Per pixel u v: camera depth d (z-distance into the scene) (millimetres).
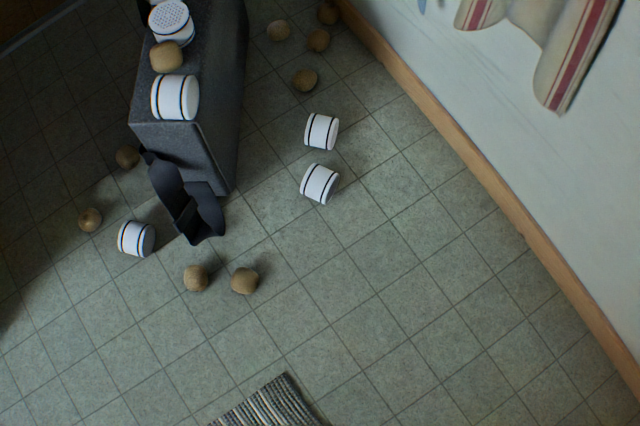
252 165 1150
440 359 1026
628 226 764
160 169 935
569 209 895
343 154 1152
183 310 1064
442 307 1055
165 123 825
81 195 1141
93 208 1131
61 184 1150
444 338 1037
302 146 1160
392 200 1121
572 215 897
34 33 1280
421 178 1133
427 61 1046
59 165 1164
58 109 1207
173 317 1060
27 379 1023
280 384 1012
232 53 1054
